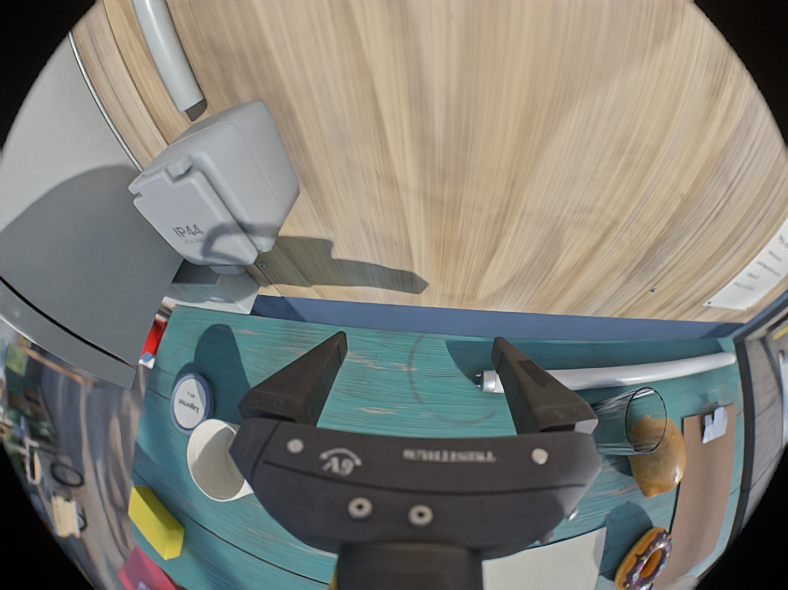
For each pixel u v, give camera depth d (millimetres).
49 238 55
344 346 178
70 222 71
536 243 168
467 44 69
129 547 492
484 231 168
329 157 131
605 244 152
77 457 780
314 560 182
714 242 103
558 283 205
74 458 761
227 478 220
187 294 244
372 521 56
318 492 64
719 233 93
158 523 157
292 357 316
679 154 71
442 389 280
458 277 221
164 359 327
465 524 54
